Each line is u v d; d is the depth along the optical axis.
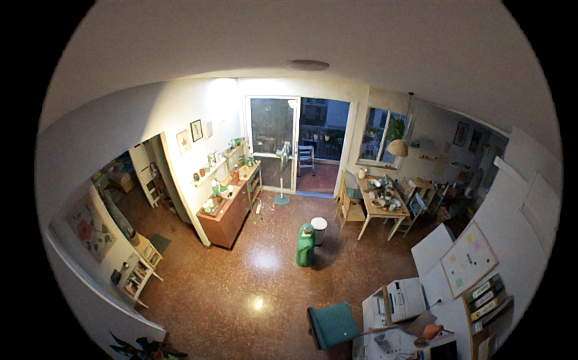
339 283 1.983
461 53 0.170
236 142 2.851
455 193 2.727
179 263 1.925
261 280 1.979
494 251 0.424
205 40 0.356
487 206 0.606
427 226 2.867
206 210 1.940
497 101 0.259
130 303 0.860
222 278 1.903
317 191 3.937
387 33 0.264
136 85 0.741
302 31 0.364
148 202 2.952
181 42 0.307
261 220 3.018
